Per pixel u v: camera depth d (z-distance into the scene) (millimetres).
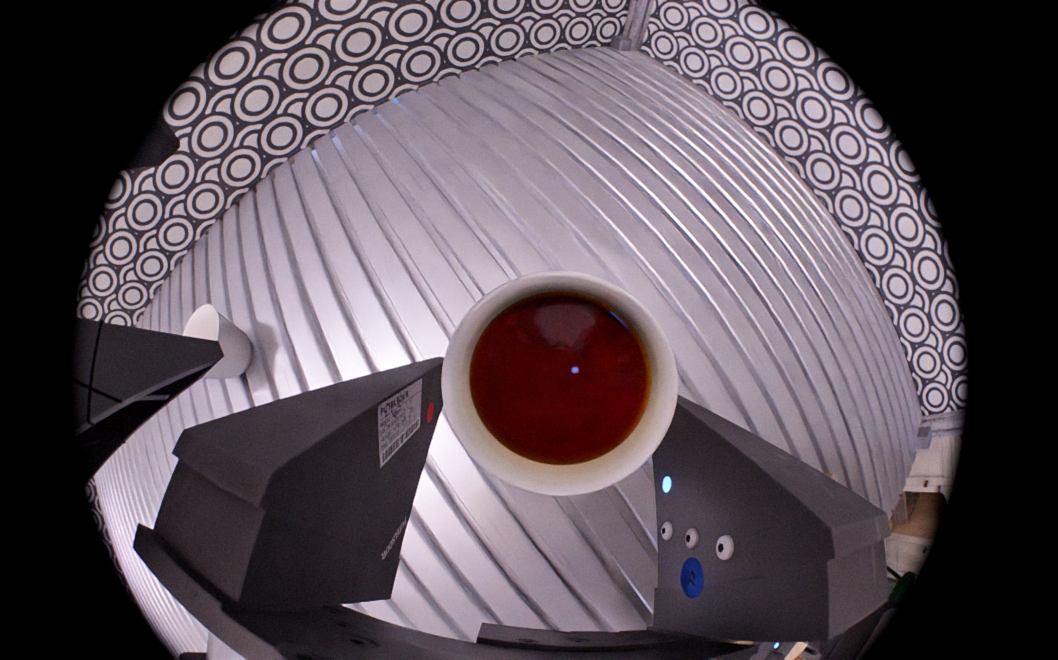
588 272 240
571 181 259
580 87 296
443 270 241
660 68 323
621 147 280
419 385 85
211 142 171
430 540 212
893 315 235
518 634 62
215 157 192
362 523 56
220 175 219
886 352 230
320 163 288
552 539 204
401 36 206
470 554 202
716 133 285
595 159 265
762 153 283
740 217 256
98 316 157
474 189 257
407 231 249
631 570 199
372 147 289
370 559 60
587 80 300
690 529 68
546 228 248
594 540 215
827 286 247
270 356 229
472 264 242
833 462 208
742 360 229
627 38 307
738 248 248
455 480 212
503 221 250
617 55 325
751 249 251
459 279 240
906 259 174
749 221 257
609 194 256
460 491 211
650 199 264
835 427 215
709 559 57
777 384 224
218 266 251
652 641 53
